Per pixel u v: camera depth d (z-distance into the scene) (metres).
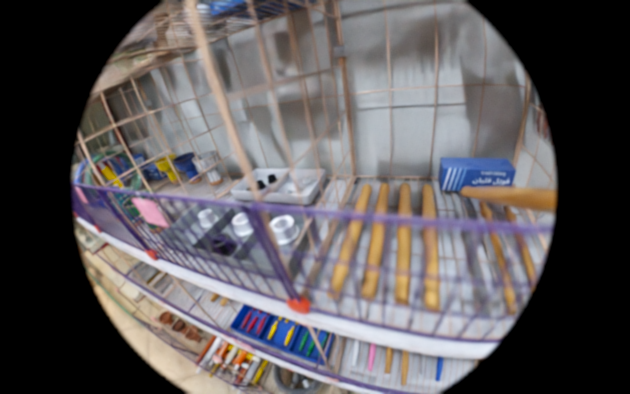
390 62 0.401
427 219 0.119
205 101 0.615
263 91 0.533
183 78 0.596
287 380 0.768
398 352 0.499
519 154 0.368
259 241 0.197
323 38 0.418
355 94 0.461
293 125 0.558
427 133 0.450
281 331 0.587
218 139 0.682
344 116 0.497
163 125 0.744
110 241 0.501
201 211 0.493
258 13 0.349
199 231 0.444
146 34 0.257
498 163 0.374
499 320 0.151
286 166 0.643
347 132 0.516
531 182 0.412
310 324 0.270
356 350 0.501
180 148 0.780
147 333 1.027
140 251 0.445
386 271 0.158
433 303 0.220
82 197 0.388
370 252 0.302
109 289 1.341
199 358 0.857
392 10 0.349
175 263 0.369
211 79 0.132
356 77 0.440
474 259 0.260
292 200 0.468
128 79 0.592
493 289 0.131
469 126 0.410
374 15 0.364
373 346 0.501
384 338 0.229
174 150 0.800
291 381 0.735
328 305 0.263
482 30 0.308
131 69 0.455
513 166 0.389
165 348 0.949
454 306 0.241
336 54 0.394
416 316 0.242
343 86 0.432
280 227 0.394
